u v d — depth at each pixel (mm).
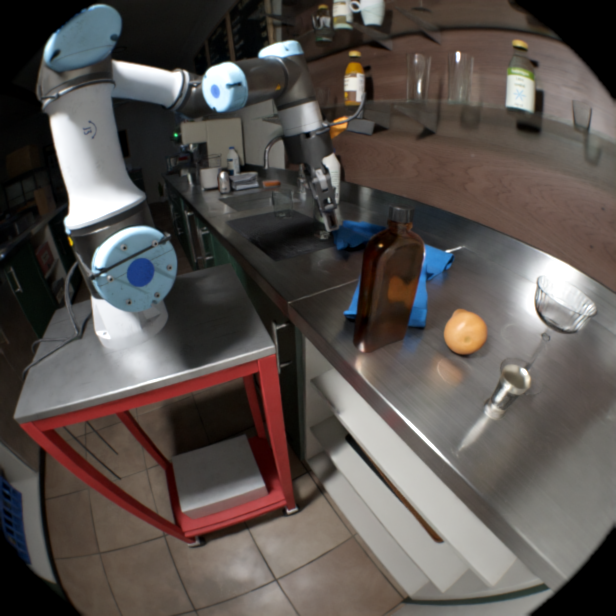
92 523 768
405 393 343
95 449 1074
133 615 476
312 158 372
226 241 805
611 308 407
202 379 360
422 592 524
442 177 742
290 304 516
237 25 1317
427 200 825
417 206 867
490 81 471
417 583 593
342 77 899
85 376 321
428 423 303
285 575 724
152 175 5410
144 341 385
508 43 356
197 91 287
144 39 2113
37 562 419
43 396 282
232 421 1287
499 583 261
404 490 471
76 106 143
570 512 169
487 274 625
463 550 349
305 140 354
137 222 232
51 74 107
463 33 439
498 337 427
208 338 394
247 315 440
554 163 437
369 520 804
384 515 623
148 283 254
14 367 916
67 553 602
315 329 455
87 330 407
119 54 2303
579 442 239
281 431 514
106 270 213
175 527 642
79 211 195
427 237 826
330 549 807
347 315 449
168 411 1313
